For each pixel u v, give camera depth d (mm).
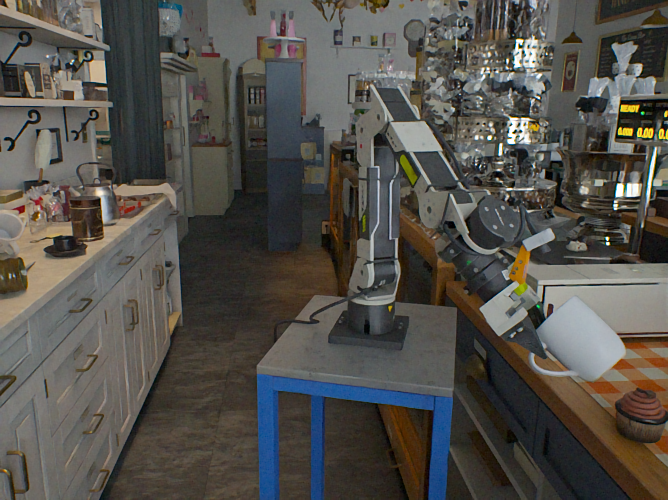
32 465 1347
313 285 4357
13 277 1309
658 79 6785
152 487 2015
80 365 1686
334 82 9196
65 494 1542
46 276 1487
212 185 7055
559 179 8059
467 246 777
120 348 2092
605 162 1418
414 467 1777
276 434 997
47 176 2659
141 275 2391
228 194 7143
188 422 2435
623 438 749
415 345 1045
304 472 2111
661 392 872
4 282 1305
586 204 1483
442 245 810
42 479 1411
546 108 9666
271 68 4972
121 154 3494
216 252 5309
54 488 1468
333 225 5360
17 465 1279
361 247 1040
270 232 5340
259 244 5647
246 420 2457
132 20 3836
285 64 4976
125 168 3529
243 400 2625
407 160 862
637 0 7191
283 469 2127
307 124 9131
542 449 913
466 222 763
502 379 1095
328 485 2040
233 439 2315
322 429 1375
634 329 1056
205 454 2212
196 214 7129
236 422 2440
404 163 869
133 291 2284
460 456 1481
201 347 3199
